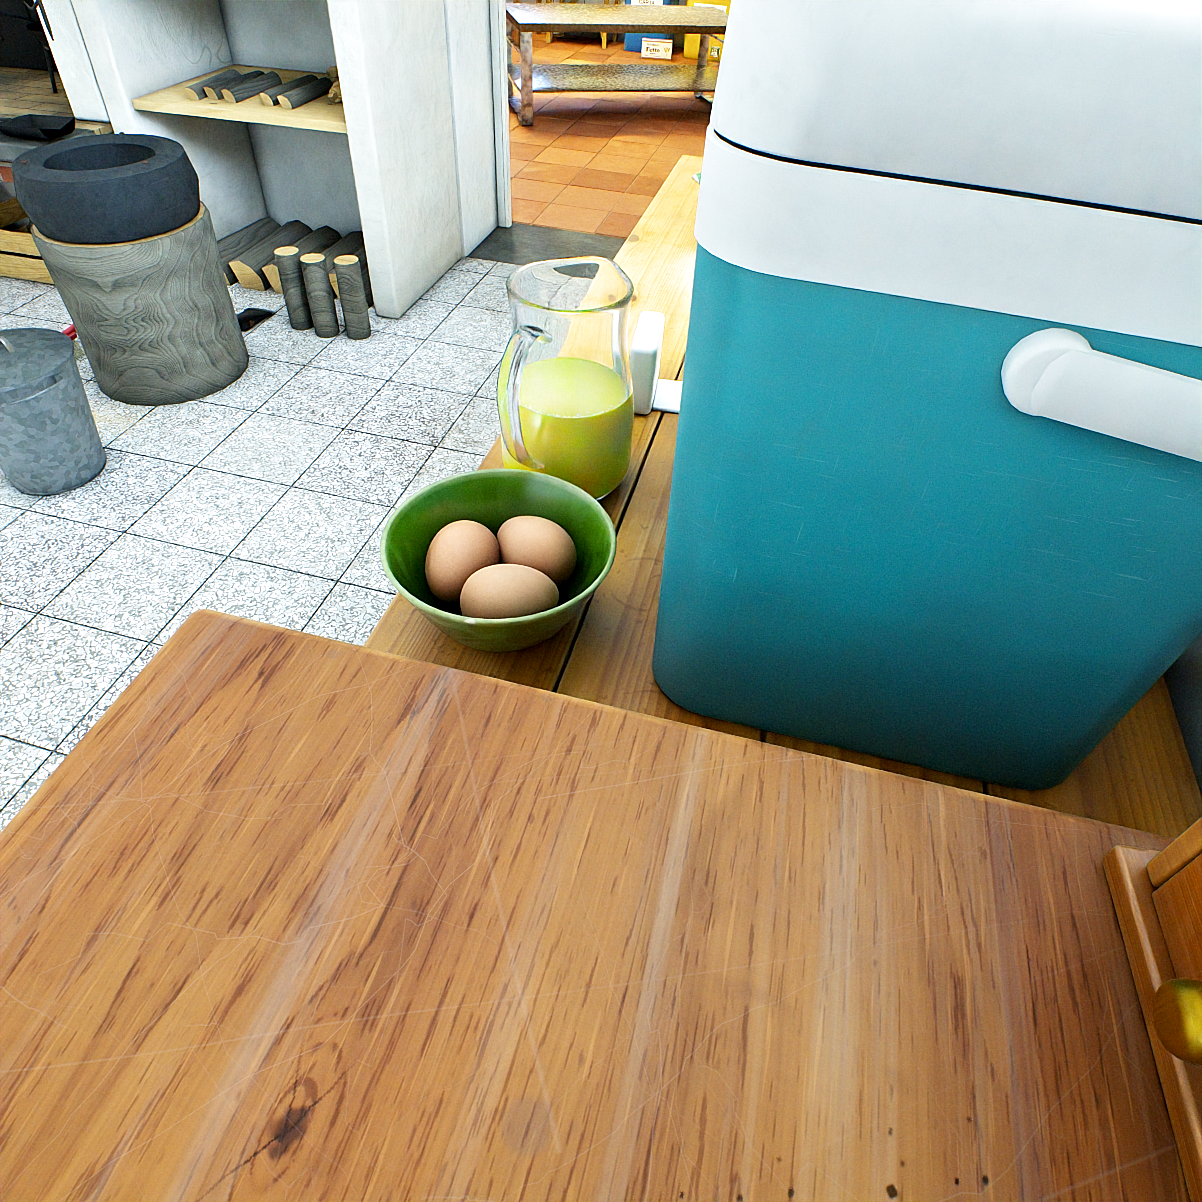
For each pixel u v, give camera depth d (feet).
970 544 1.042
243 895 0.687
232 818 0.739
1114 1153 0.578
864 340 0.887
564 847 0.736
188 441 6.168
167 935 0.659
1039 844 0.761
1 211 8.227
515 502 1.646
